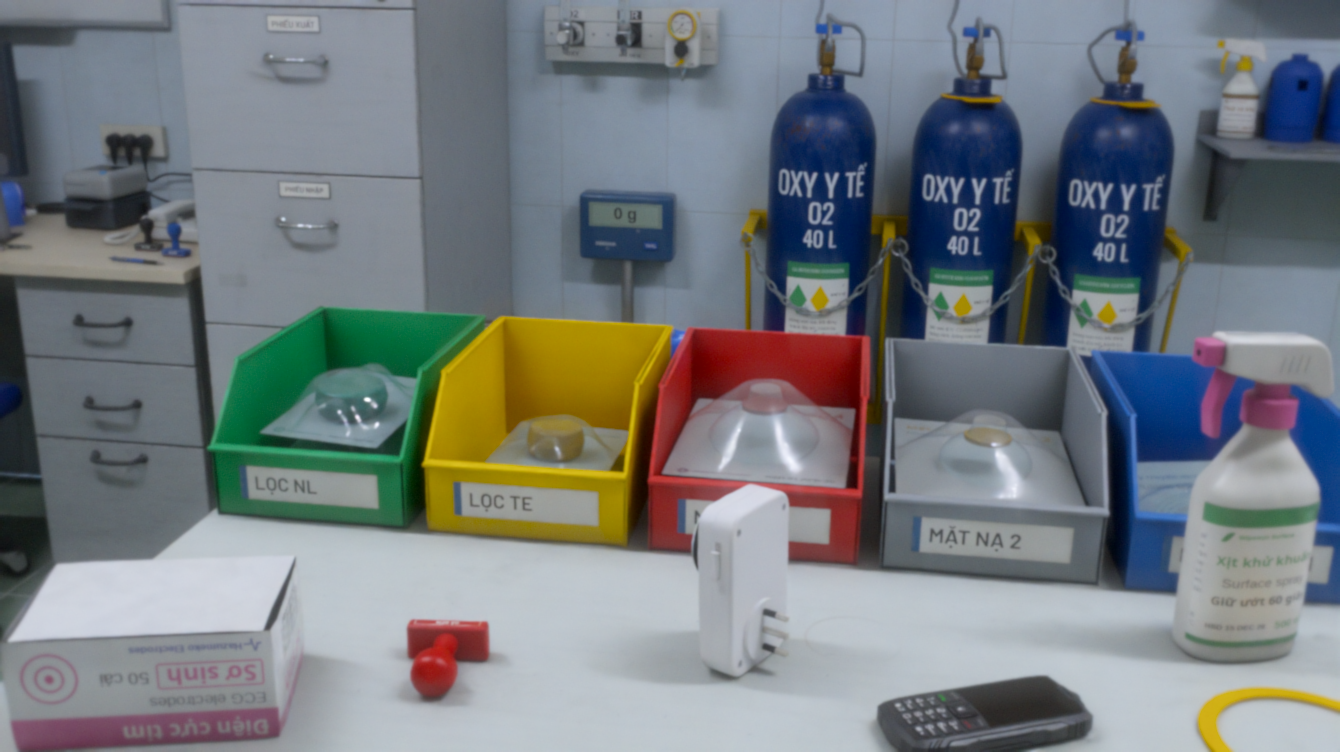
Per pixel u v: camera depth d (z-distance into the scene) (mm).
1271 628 917
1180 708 867
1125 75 2694
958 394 1252
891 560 1056
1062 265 2773
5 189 3044
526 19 3024
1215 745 820
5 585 2975
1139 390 1223
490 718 844
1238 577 901
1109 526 1103
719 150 3041
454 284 2768
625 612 983
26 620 804
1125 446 1058
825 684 889
